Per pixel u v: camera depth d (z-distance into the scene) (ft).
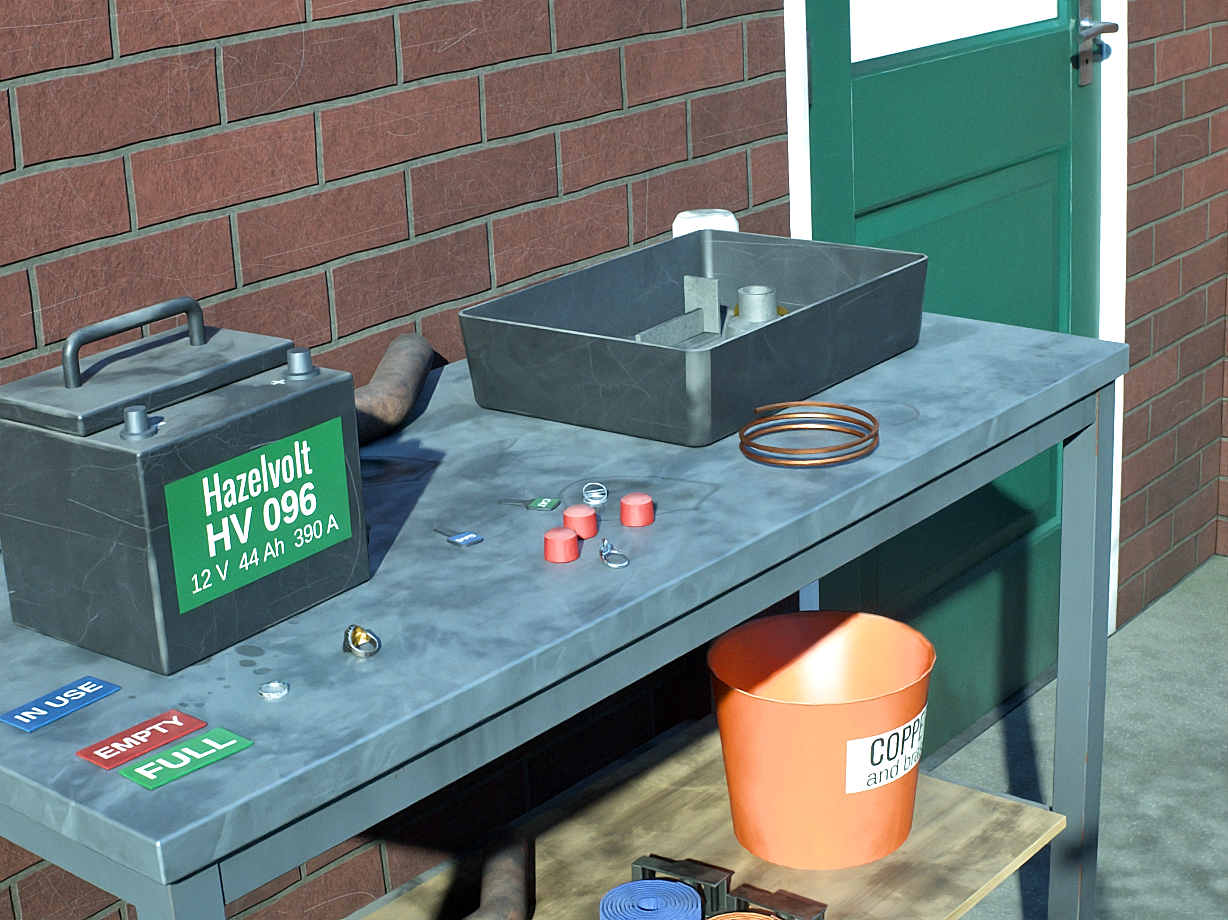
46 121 5.552
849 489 5.524
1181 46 11.014
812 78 8.429
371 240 6.598
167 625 4.528
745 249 7.157
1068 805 7.180
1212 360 11.981
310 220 6.380
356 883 7.026
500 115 6.963
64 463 4.560
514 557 5.164
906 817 7.049
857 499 5.553
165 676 4.564
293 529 4.807
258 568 4.732
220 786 4.047
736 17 7.882
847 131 8.689
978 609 10.285
